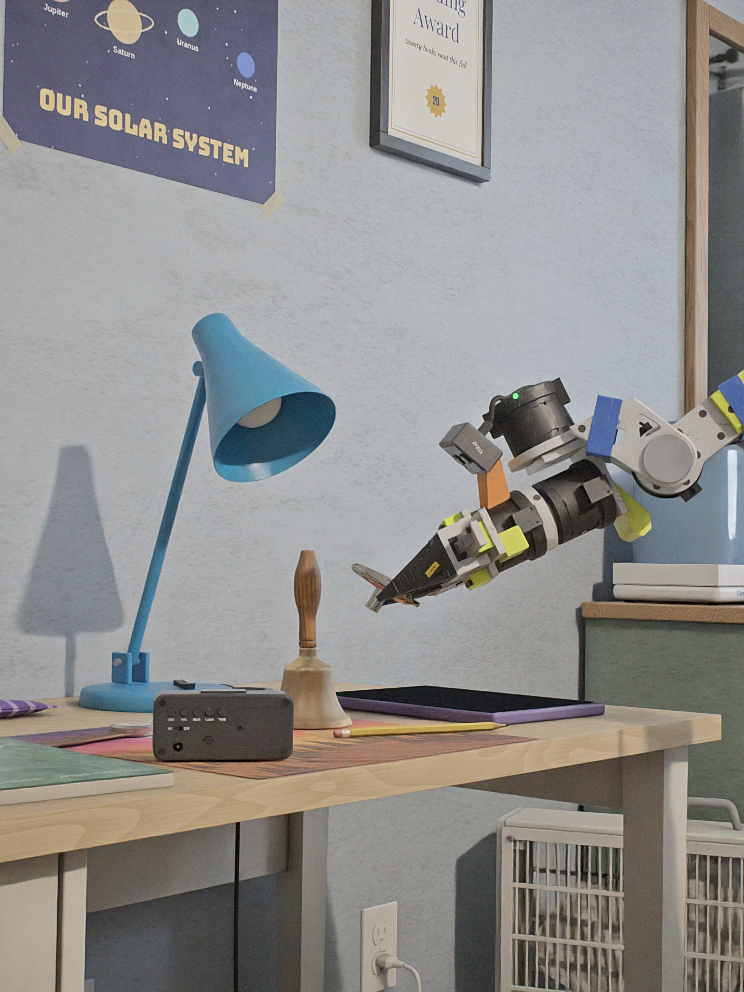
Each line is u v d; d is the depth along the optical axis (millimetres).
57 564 1633
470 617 2193
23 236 1606
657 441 1250
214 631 1807
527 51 2328
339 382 1985
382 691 1589
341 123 1996
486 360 2233
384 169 2062
